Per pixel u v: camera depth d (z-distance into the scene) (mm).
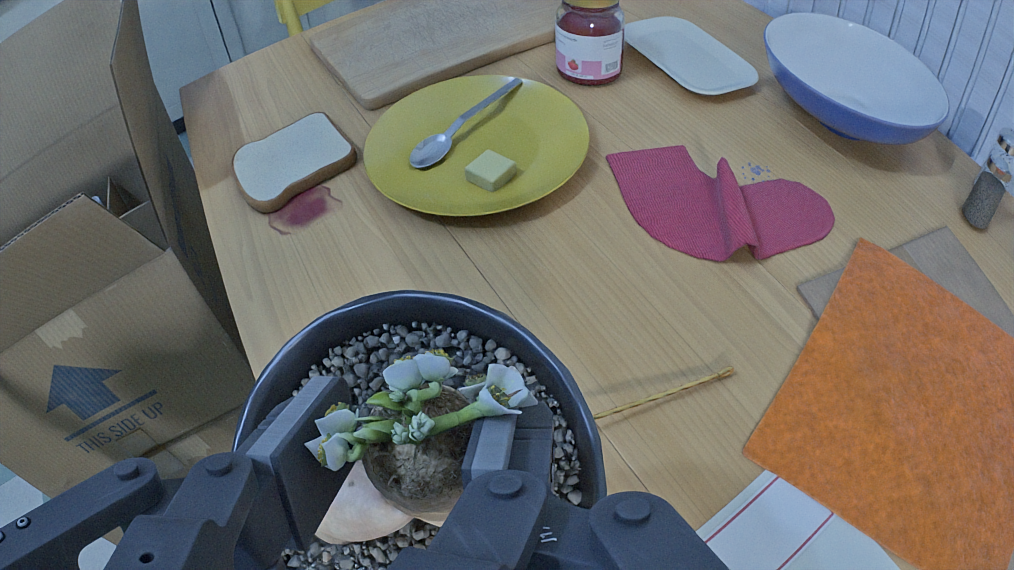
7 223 762
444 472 113
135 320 587
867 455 340
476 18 684
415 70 614
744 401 378
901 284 418
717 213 472
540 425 113
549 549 79
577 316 429
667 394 373
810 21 577
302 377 192
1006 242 448
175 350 651
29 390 542
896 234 461
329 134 559
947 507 301
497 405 100
